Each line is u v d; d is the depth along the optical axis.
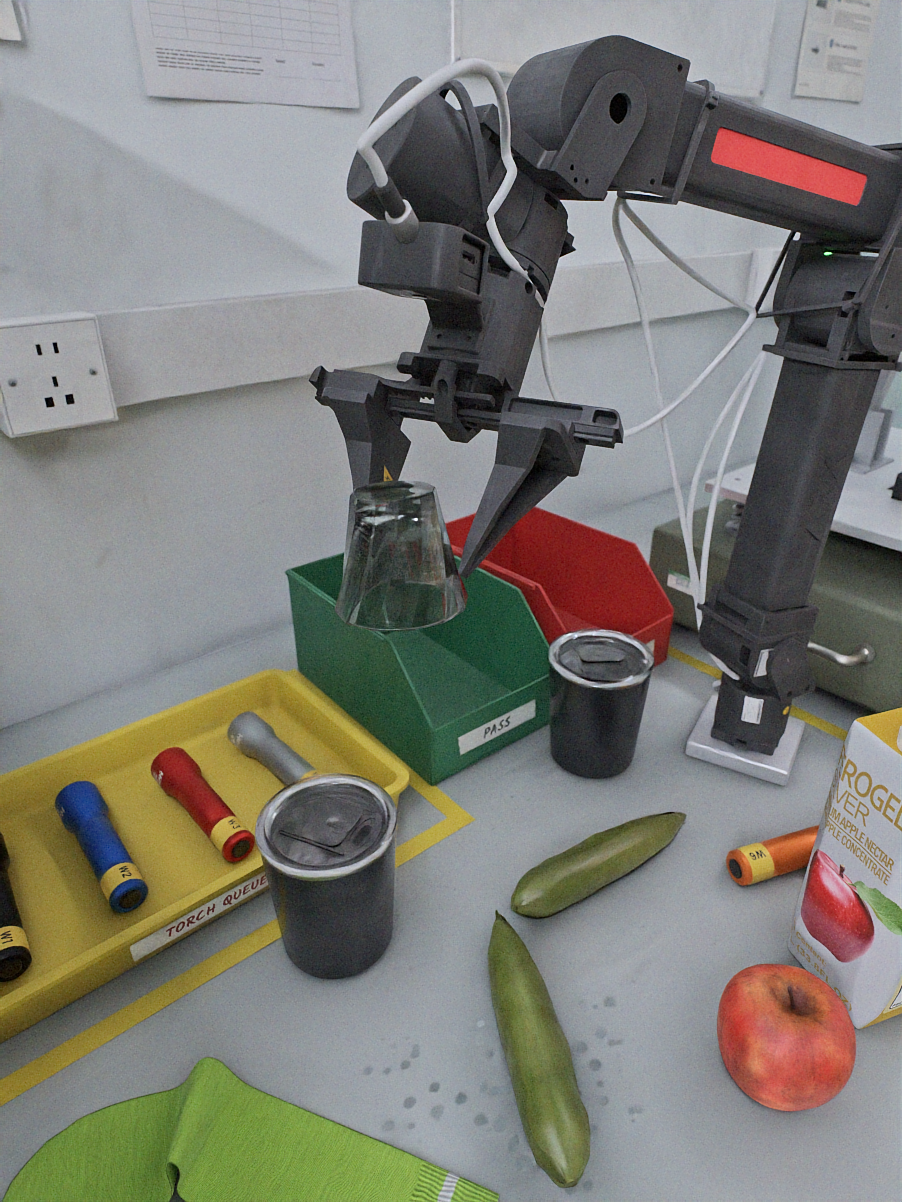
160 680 0.822
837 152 0.457
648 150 0.405
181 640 0.866
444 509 1.046
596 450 1.203
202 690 0.806
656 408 1.261
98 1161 0.415
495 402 0.427
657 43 0.972
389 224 0.316
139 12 0.632
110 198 0.668
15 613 0.743
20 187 0.626
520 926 0.548
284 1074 0.457
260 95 0.714
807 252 0.561
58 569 0.754
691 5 0.985
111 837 0.584
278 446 0.855
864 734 0.432
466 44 0.811
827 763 0.699
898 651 0.697
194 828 0.627
